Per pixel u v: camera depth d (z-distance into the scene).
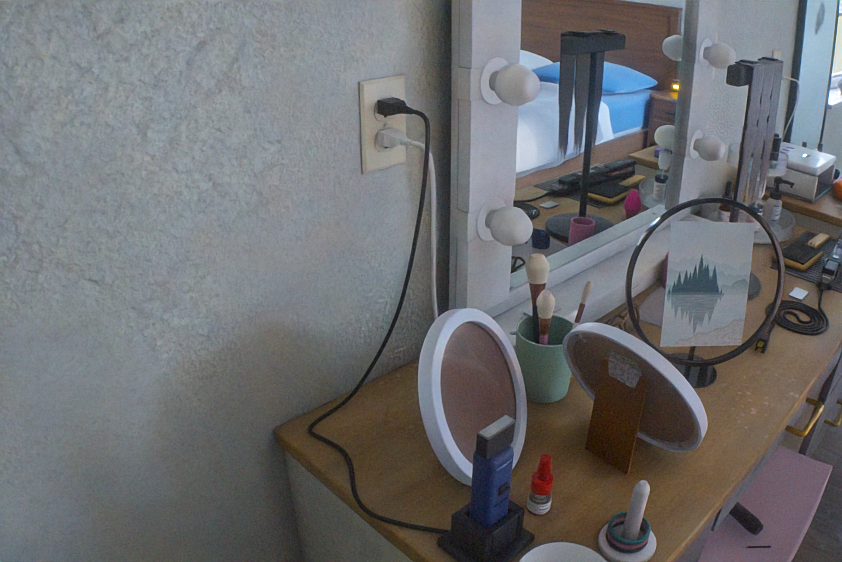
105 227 0.624
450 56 0.855
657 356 0.677
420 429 0.858
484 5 0.780
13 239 0.562
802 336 1.028
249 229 0.742
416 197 0.900
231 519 0.863
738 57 1.469
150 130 0.624
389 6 0.764
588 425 0.855
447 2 0.820
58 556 0.692
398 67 0.805
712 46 1.177
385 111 0.790
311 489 0.857
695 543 0.757
